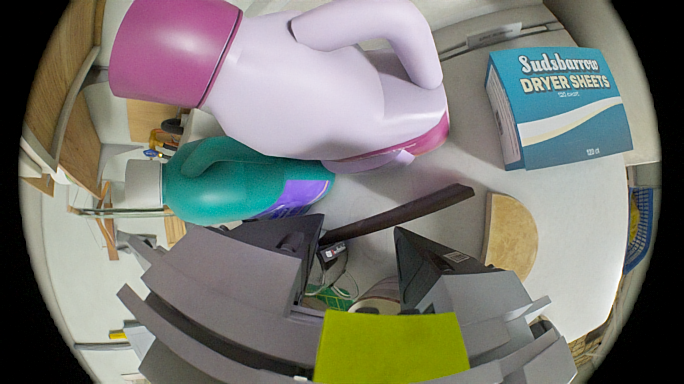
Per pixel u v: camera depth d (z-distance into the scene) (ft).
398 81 0.408
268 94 0.245
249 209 0.737
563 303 0.238
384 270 0.797
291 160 0.725
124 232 2.167
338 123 0.327
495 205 0.472
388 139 0.443
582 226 0.264
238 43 0.198
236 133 0.327
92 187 0.832
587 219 0.248
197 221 0.664
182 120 1.445
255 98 0.250
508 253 0.425
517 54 0.304
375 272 0.823
